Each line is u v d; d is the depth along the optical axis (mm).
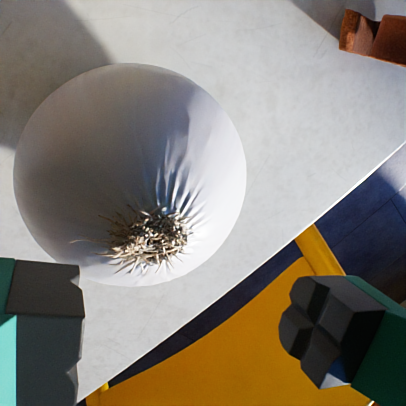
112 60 148
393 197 1190
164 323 236
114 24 140
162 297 223
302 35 155
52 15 134
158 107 105
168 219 101
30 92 148
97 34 141
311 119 178
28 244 188
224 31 149
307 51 159
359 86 172
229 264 218
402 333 60
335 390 337
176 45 149
